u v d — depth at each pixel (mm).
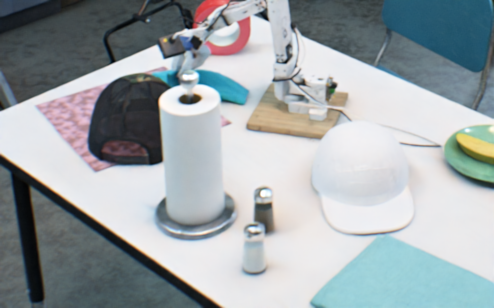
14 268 2724
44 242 2826
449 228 1759
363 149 1795
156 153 1902
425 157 1957
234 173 1890
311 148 1974
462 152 1966
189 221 1721
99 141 1900
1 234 2852
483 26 2572
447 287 1590
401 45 3977
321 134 1997
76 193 1820
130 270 2730
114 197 1812
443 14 2671
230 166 1911
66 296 2631
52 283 2675
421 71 3789
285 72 2027
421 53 3921
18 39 3929
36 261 2148
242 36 2294
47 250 2795
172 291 2660
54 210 2959
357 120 2073
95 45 3902
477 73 3788
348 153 1792
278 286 1611
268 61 2292
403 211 1786
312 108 2054
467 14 2608
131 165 1904
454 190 1862
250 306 1568
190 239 1709
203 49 2079
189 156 1664
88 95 2128
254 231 1605
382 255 1653
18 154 1926
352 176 1778
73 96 2123
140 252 1681
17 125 2019
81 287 2664
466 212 1802
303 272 1644
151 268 1673
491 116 3510
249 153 1952
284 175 1889
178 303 2620
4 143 1959
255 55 2316
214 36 2326
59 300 2617
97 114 1932
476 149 1931
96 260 2763
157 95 2034
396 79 2234
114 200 1804
